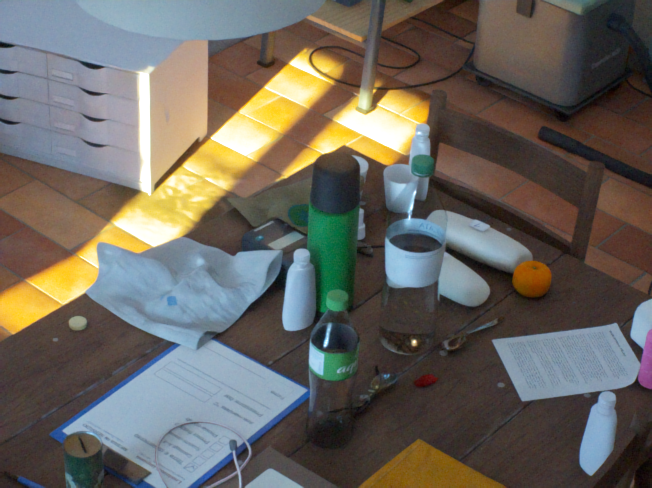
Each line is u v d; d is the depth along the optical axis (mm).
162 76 4019
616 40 4524
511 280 2601
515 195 4217
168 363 2385
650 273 3955
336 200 2368
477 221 2637
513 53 4517
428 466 2222
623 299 2571
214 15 1684
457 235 2621
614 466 2055
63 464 2199
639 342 2453
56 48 4030
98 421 2271
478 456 2251
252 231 2596
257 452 2239
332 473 2211
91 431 2253
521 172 2723
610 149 4434
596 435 2184
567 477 2222
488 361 2427
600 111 4607
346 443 2263
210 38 1689
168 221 4049
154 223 4039
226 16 1688
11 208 4067
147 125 4033
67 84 4064
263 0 1701
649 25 4748
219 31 1689
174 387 2341
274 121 4473
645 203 4215
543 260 2651
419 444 2259
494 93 4661
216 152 4327
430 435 2284
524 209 4164
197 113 4296
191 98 4231
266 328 2471
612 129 4525
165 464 2205
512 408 2340
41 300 3757
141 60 3993
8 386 2329
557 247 2701
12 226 4000
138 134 4060
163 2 1682
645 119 4581
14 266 3862
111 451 2201
